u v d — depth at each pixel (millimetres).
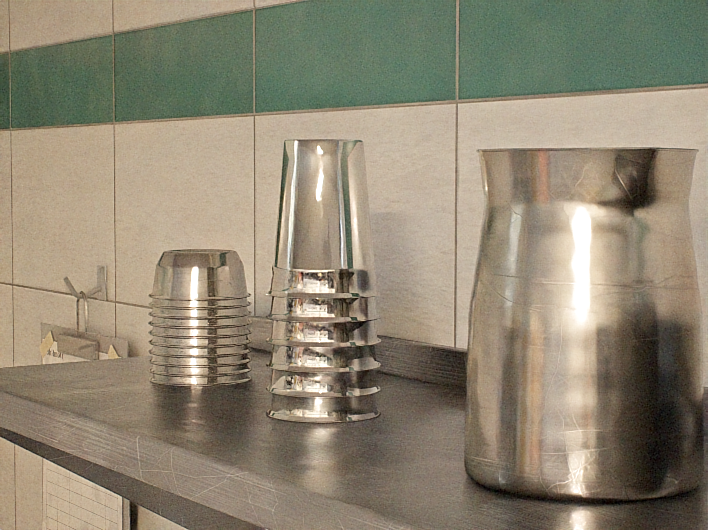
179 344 1098
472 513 689
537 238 718
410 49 1144
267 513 772
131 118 1552
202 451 841
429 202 1131
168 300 1101
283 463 807
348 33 1214
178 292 1096
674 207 726
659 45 929
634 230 711
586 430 708
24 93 1791
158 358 1113
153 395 1053
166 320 1103
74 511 1636
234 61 1370
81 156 1660
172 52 1471
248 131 1353
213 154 1409
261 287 1343
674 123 921
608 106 968
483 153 749
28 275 1800
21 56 1794
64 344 1628
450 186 1109
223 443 866
